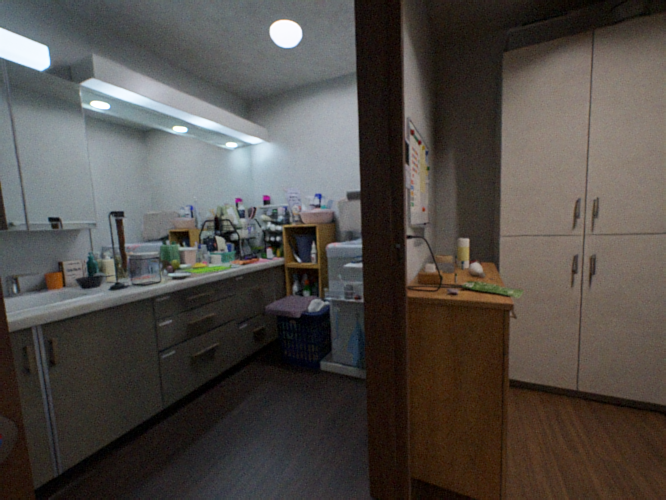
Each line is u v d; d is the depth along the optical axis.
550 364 1.679
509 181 1.669
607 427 1.431
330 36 1.972
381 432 1.076
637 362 1.511
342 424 1.529
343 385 1.895
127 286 1.548
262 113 2.898
